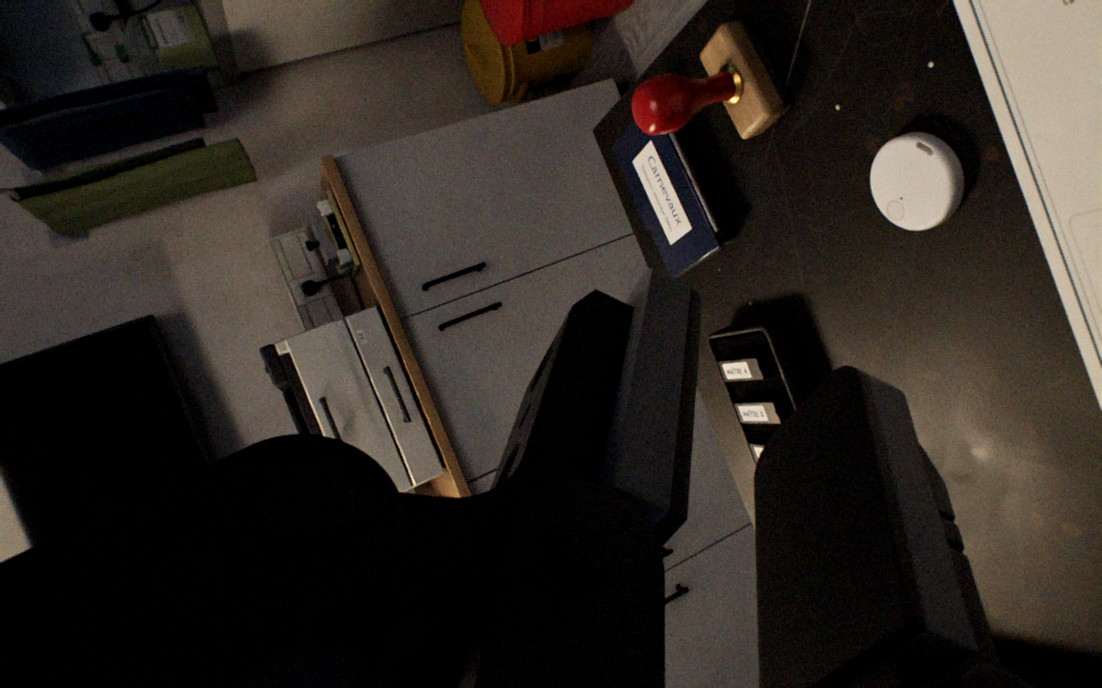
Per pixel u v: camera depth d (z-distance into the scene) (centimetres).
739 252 42.6
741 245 42.2
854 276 35.0
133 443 163.2
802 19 32.1
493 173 161.3
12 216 168.8
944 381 32.5
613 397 7.0
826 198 34.8
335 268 189.6
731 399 46.2
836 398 8.6
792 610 7.5
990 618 35.3
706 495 168.1
